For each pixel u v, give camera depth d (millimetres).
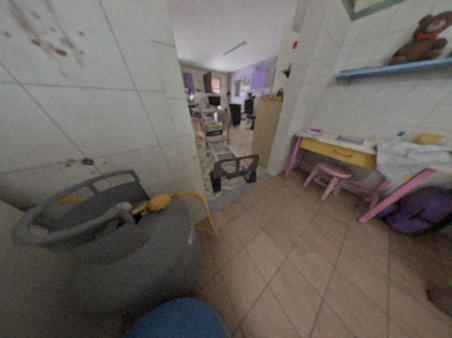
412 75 694
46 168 284
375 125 873
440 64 564
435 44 576
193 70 4782
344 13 725
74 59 240
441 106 651
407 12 651
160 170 465
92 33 239
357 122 950
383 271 595
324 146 877
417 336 429
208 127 1966
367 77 837
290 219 853
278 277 568
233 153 1335
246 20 2000
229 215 874
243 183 1223
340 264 618
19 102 226
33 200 296
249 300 500
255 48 3025
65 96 254
